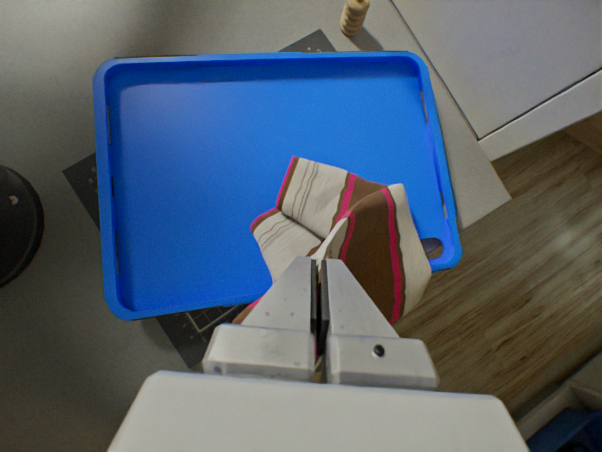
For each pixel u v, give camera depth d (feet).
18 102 0.640
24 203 0.592
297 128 0.670
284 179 0.597
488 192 0.742
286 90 0.678
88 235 0.623
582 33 0.457
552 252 3.426
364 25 0.763
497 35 0.579
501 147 0.705
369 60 0.716
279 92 0.675
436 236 0.689
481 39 0.613
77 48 0.670
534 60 0.541
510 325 3.253
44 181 0.626
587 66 0.473
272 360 0.185
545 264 3.396
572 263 3.438
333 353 0.197
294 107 0.676
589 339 3.341
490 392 3.132
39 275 0.602
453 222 0.666
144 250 0.586
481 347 3.183
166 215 0.601
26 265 0.596
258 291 0.610
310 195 0.595
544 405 2.893
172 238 0.597
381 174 0.688
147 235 0.590
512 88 0.607
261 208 0.633
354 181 0.636
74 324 0.598
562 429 2.685
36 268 0.603
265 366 0.182
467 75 0.689
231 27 0.720
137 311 0.547
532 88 0.570
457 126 0.756
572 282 3.407
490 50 0.607
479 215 0.731
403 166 0.699
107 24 0.686
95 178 0.631
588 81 0.482
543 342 3.272
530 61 0.548
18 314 0.588
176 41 0.700
